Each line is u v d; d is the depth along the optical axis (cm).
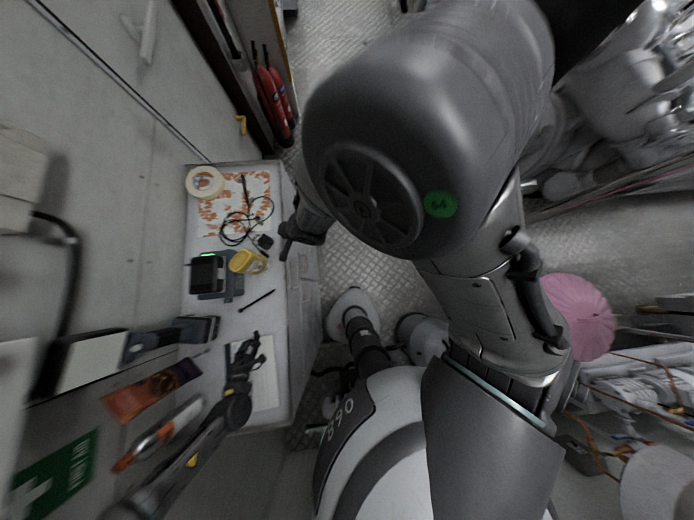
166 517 47.1
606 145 139.2
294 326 63.9
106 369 32.9
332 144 6.0
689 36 108.5
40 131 32.8
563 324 12.2
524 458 12.6
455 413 15.0
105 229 40.6
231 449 73.8
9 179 26.1
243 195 64.9
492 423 13.7
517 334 10.9
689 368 105.3
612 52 100.3
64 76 36.6
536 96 5.6
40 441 29.6
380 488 14.2
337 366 138.3
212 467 63.4
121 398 36.8
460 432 14.2
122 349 35.1
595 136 137.9
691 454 98.9
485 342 13.3
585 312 90.0
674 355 116.3
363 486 14.6
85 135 38.8
